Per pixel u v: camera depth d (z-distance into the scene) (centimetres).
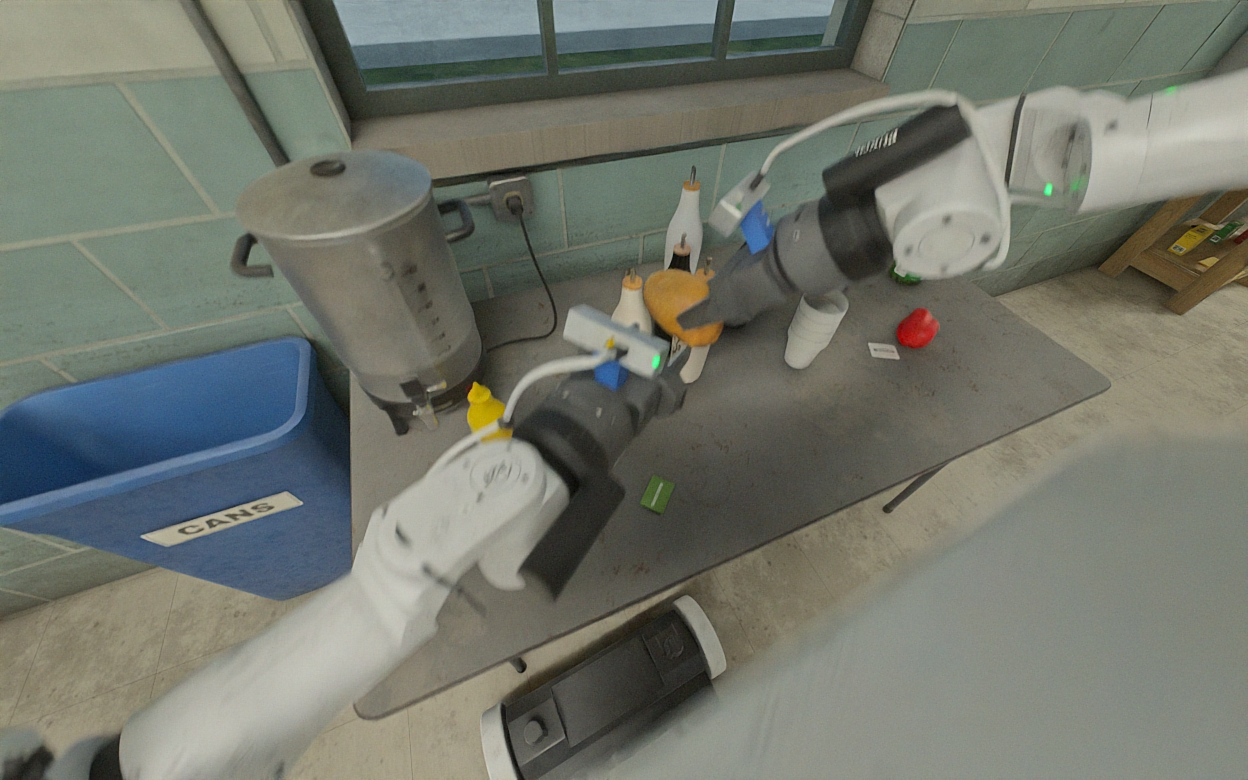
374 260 50.5
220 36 60.0
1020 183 35.1
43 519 72.0
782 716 5.4
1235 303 234.2
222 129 66.9
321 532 107.4
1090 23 119.0
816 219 38.0
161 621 123.4
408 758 106.4
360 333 57.1
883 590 6.9
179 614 124.7
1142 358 204.6
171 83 61.4
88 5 54.0
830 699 5.4
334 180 49.5
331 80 74.5
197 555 95.4
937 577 6.7
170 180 68.9
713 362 93.8
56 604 125.3
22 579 115.3
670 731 5.8
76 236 69.5
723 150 103.7
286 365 95.2
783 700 5.6
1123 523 6.5
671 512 71.9
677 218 90.9
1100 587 5.6
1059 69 127.1
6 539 104.6
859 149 34.0
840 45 109.5
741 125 97.1
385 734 109.2
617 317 74.2
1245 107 24.5
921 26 100.0
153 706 21.7
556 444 33.7
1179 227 244.9
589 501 32.7
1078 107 29.3
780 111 98.3
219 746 20.8
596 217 103.2
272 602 127.4
